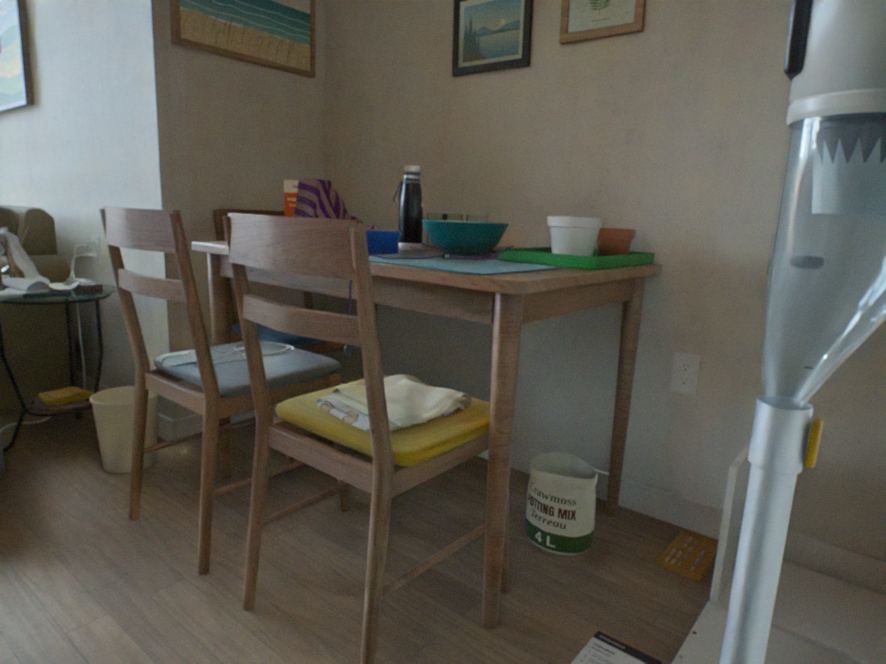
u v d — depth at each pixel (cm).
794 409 45.3
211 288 172.8
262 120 218.8
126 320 148.8
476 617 126.8
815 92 37.1
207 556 136.6
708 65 148.6
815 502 146.7
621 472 170.0
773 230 144.5
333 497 177.0
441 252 168.4
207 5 193.7
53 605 124.1
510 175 189.3
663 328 164.9
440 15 197.9
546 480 149.1
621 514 174.2
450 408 120.1
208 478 134.1
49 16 232.4
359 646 116.8
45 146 252.7
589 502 148.6
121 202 213.0
